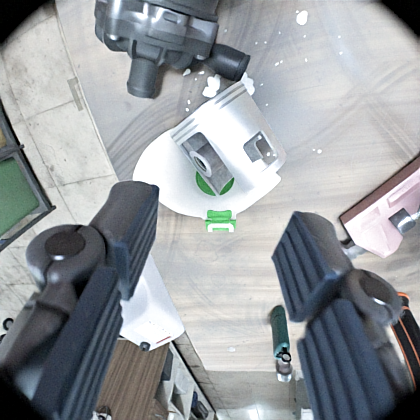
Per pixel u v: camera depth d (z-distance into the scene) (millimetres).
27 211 1216
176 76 200
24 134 1168
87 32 187
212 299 343
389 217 221
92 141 1147
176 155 228
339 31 166
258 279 311
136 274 60
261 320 355
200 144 170
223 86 200
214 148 157
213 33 135
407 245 256
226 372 2186
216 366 449
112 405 1422
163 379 1764
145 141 234
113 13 108
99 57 197
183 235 289
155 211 72
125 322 1336
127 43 129
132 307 1331
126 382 1561
